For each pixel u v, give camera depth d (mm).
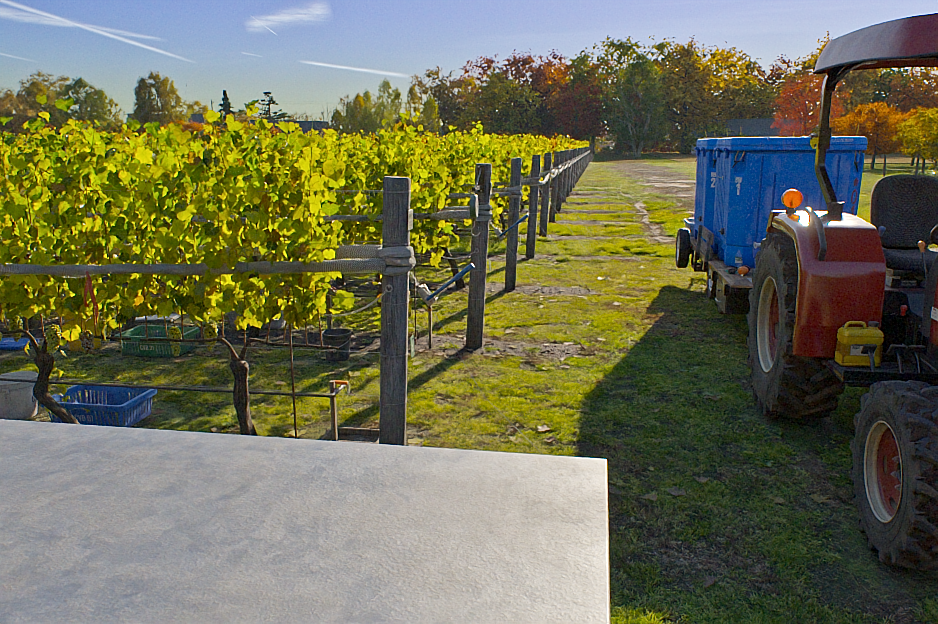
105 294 3836
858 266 4194
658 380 5724
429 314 6592
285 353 6488
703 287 9423
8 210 3873
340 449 632
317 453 624
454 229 9236
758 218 7212
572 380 5774
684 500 3803
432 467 596
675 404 5213
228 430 4787
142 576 447
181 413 5108
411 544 481
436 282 9889
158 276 4060
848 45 4290
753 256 7046
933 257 4525
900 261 4482
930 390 3094
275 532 497
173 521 512
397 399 3906
